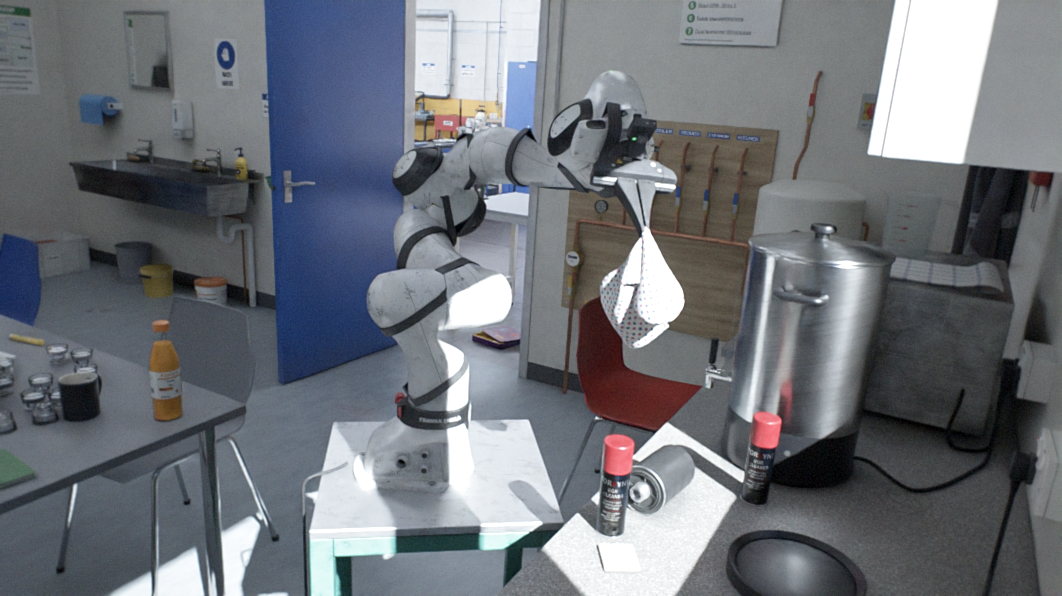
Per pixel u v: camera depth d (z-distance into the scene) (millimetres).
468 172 1494
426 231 1433
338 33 3646
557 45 3597
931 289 1485
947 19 1030
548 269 3889
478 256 6892
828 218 2786
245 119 4751
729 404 1359
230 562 2429
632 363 3766
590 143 1178
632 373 2948
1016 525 1204
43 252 5346
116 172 4832
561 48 3578
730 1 3154
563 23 3558
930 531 1171
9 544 2449
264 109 4648
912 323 1508
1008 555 1120
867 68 2969
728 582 1017
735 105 3249
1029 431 1429
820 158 3125
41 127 5533
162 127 5167
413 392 1350
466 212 1564
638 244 1069
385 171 4100
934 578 1054
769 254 1221
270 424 3387
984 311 1440
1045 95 995
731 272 3398
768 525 1159
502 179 1459
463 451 1393
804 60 3075
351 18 3693
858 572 1022
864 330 1208
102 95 5421
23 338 2184
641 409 2694
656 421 2576
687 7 3246
